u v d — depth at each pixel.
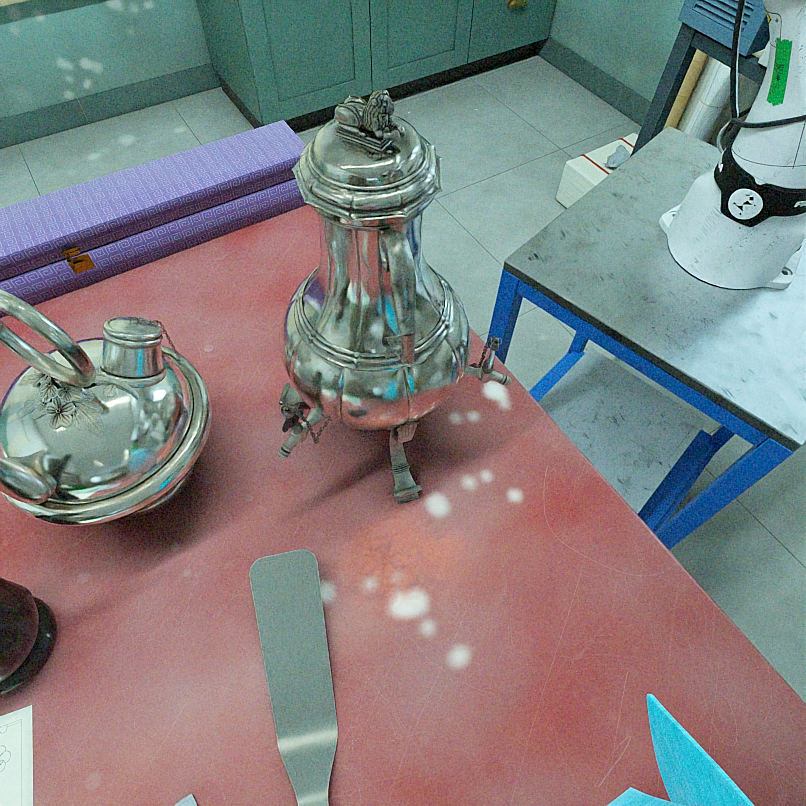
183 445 0.465
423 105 2.373
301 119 2.232
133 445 0.432
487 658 0.472
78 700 0.448
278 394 0.611
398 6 2.049
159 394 0.453
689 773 0.267
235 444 0.576
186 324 0.661
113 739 0.434
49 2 1.917
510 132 2.279
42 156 2.124
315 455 0.572
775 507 1.414
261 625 0.460
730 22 1.202
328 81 2.112
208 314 0.671
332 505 0.543
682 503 1.414
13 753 0.428
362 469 0.564
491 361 0.476
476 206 2.023
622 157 1.873
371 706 0.451
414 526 0.533
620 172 0.861
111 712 0.444
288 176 0.733
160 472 0.451
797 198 0.628
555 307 0.740
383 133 0.317
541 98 2.423
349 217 0.327
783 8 0.531
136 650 0.469
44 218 0.645
